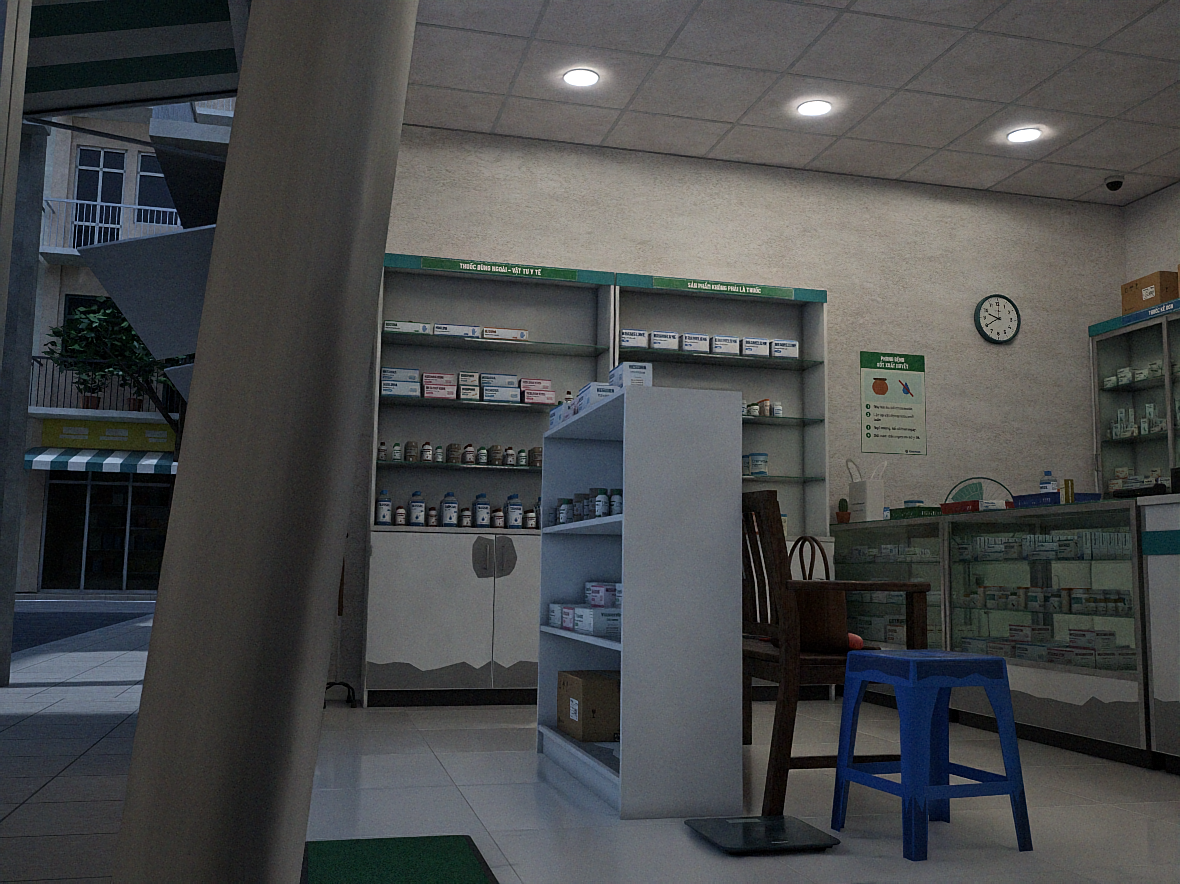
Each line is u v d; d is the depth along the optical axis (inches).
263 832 5.57
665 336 227.48
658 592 116.27
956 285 259.29
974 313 259.46
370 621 202.96
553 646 155.75
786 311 246.05
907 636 120.15
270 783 5.60
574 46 194.97
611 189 240.30
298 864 5.81
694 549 117.82
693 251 243.46
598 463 160.51
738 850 98.59
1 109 30.45
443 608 206.55
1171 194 258.45
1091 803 124.47
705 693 116.28
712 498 119.00
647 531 116.74
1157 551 146.56
